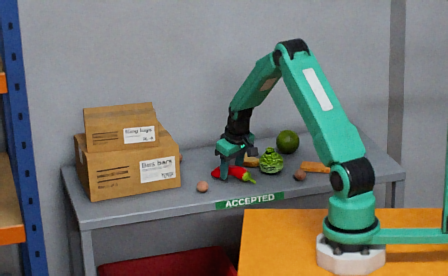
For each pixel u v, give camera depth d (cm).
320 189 285.6
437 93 330.8
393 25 316.7
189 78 304.5
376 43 317.7
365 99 324.0
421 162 339.0
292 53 242.7
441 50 325.3
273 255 246.9
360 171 231.7
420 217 262.4
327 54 314.3
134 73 299.0
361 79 320.9
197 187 282.0
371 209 235.1
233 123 276.4
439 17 320.6
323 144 234.7
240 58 306.7
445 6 319.8
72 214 305.5
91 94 297.6
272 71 250.1
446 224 233.6
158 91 303.2
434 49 324.4
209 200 278.0
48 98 294.3
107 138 277.1
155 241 321.7
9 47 232.5
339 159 232.7
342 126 236.7
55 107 295.9
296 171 287.2
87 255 272.9
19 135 241.1
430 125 334.6
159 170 282.0
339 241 235.5
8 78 235.2
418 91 328.5
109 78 297.4
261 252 248.5
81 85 295.7
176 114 307.6
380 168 293.5
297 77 240.3
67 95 295.6
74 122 299.3
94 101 298.7
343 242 235.2
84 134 290.8
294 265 242.0
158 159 280.7
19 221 252.1
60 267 315.7
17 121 239.7
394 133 331.5
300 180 287.9
